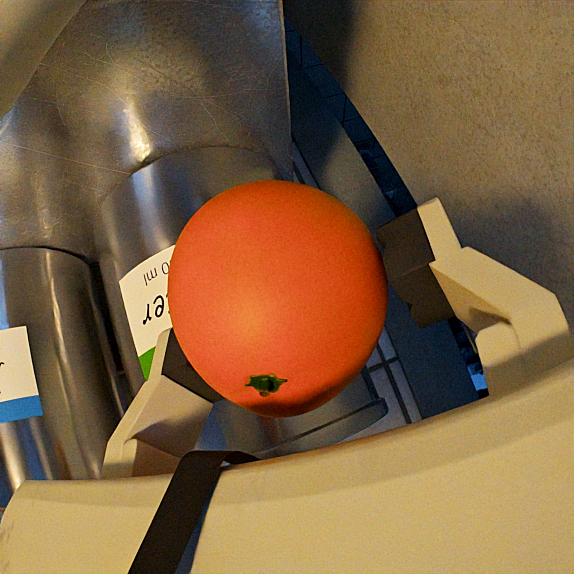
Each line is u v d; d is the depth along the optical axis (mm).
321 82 1437
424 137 326
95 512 65
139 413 90
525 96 181
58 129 196
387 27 289
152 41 170
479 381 9793
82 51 157
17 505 87
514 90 188
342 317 70
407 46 277
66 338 269
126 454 83
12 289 254
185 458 61
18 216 245
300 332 67
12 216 242
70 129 201
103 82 181
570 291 205
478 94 225
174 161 252
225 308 68
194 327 72
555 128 168
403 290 71
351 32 356
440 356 405
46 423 227
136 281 236
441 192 338
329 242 71
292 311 67
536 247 230
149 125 227
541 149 189
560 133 166
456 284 60
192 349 75
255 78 222
